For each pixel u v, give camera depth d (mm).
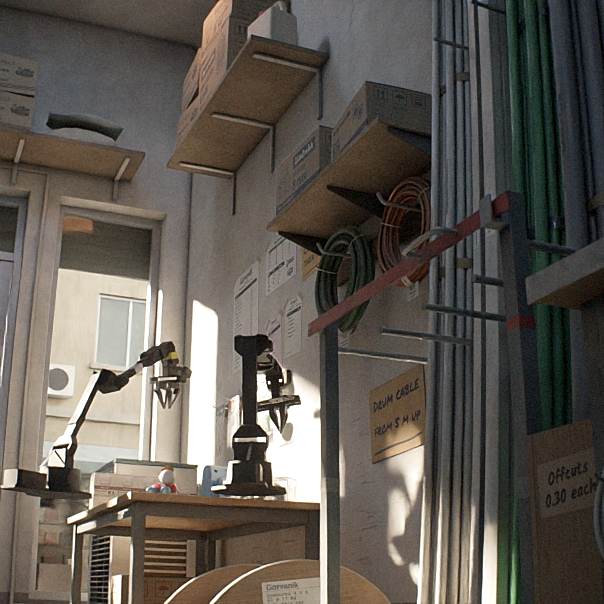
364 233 2637
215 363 3978
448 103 2055
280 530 3043
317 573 1958
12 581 3793
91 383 2809
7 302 4211
